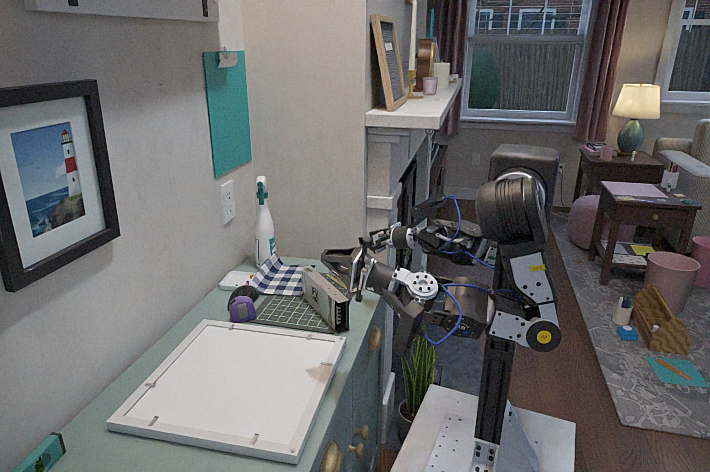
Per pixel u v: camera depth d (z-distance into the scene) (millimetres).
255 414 878
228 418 868
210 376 976
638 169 3698
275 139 1514
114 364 1014
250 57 1442
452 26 4225
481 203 817
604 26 3861
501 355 1079
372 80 1482
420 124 1395
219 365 1009
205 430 837
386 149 1487
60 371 876
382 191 1538
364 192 1519
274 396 922
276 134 1507
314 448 828
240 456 811
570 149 4407
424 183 2764
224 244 1430
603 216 3319
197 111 1227
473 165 4662
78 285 898
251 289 1278
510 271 833
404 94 1656
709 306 2863
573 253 3565
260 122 1506
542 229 800
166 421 861
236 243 1504
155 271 1120
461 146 4626
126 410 881
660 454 1848
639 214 2903
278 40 1405
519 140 4483
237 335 1111
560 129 4355
